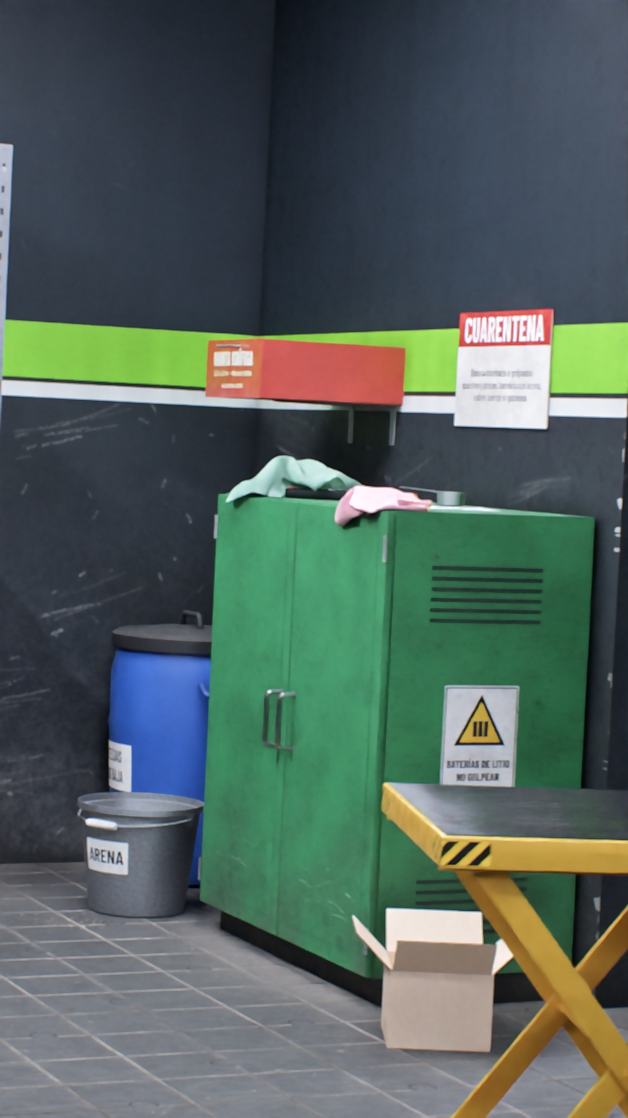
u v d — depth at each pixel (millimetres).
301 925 5345
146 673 6319
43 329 6536
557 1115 4350
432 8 5939
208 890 5793
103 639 6649
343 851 5176
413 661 5078
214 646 5796
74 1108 4246
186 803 6128
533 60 5514
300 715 5375
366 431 6191
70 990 5136
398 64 6088
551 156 5436
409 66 6036
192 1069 4546
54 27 6501
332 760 5232
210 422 6732
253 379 5904
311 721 5326
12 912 5930
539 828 3131
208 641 6293
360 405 6030
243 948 5642
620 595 5164
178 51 6636
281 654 5468
